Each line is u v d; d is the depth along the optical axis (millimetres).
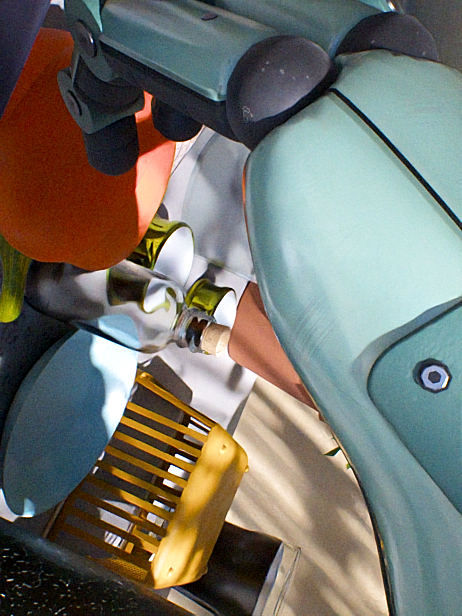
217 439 451
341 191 74
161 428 581
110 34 101
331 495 1207
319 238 74
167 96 95
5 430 328
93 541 431
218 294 522
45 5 79
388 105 77
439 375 68
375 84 78
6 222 214
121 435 450
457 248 71
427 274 71
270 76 78
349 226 73
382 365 70
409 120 76
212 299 518
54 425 390
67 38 237
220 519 537
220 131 89
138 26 96
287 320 77
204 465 446
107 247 239
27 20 78
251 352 666
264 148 78
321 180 74
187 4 94
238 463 529
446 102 79
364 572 1165
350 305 72
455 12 430
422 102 78
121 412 430
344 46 90
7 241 240
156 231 391
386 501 75
